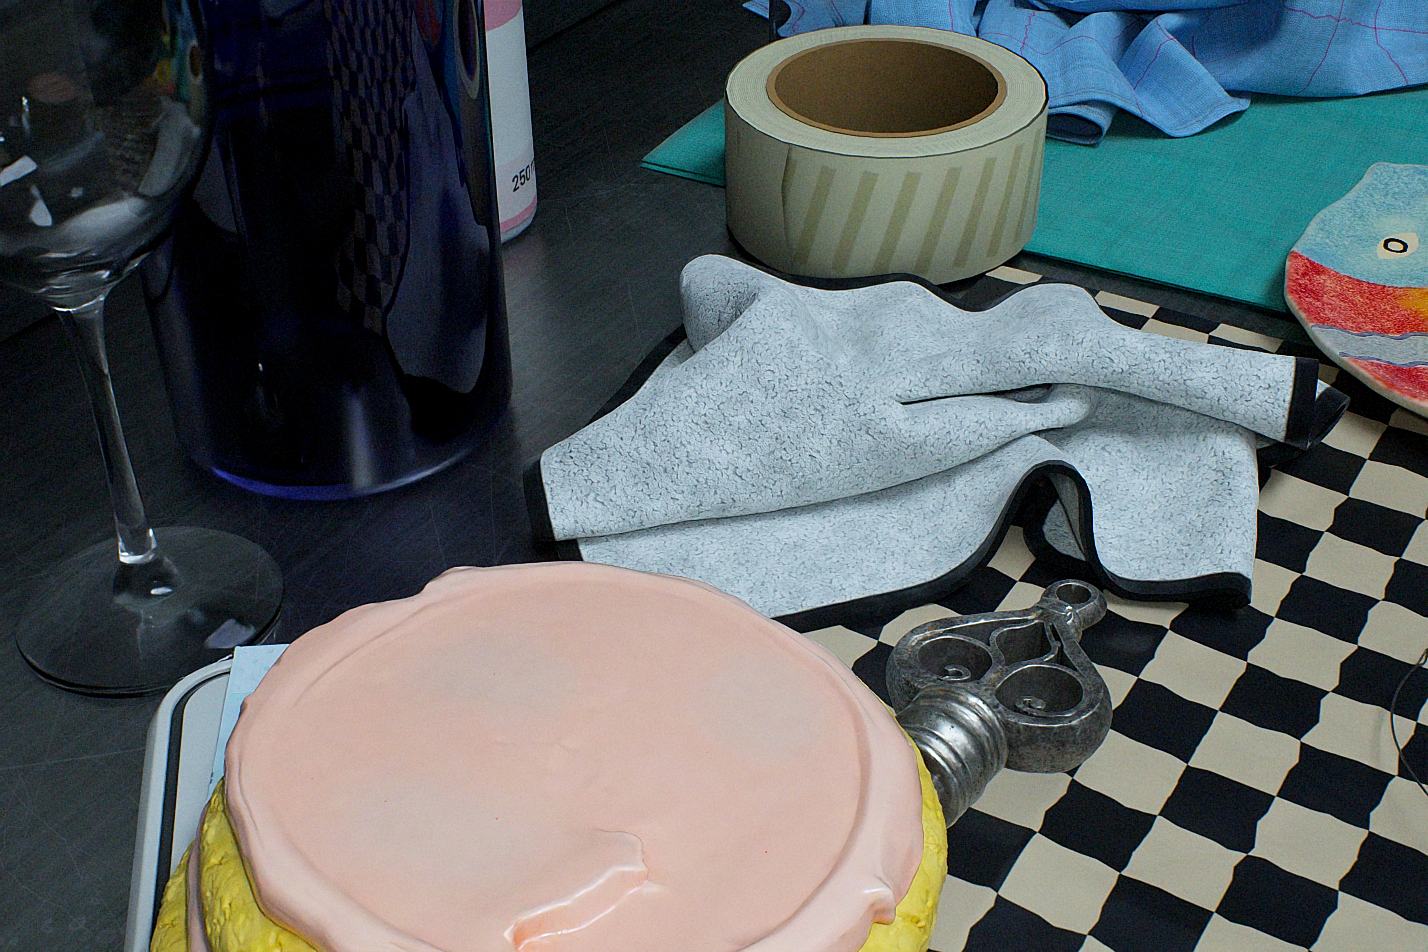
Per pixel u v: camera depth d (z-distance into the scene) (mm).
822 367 500
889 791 258
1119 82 714
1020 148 610
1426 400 530
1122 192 676
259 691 274
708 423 502
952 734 296
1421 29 766
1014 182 616
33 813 428
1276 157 698
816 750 266
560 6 807
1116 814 421
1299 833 416
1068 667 319
